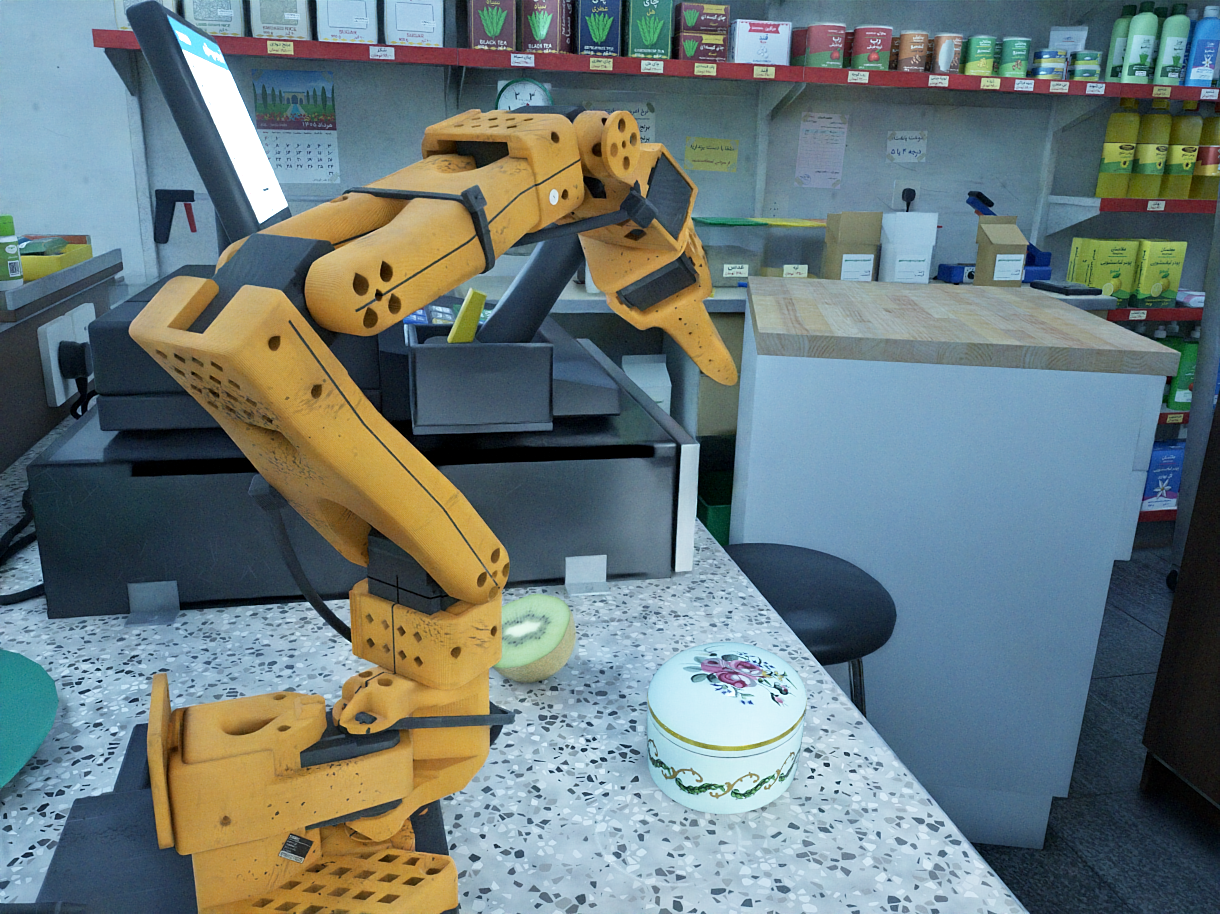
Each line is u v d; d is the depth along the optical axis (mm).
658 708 476
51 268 1089
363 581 376
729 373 485
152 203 2529
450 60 2325
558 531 692
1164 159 2844
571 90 2687
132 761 441
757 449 1631
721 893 417
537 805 469
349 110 2565
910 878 429
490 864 429
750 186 2874
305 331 269
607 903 409
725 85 2755
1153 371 1522
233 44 2218
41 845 433
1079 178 3076
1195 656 1802
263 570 654
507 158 343
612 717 543
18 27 2370
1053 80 2667
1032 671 1690
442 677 353
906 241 2589
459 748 386
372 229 326
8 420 918
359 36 2297
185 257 2584
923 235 2593
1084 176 3077
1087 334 1644
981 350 1542
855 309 1839
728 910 407
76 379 1056
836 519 1650
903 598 1678
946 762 1759
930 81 2593
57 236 1222
